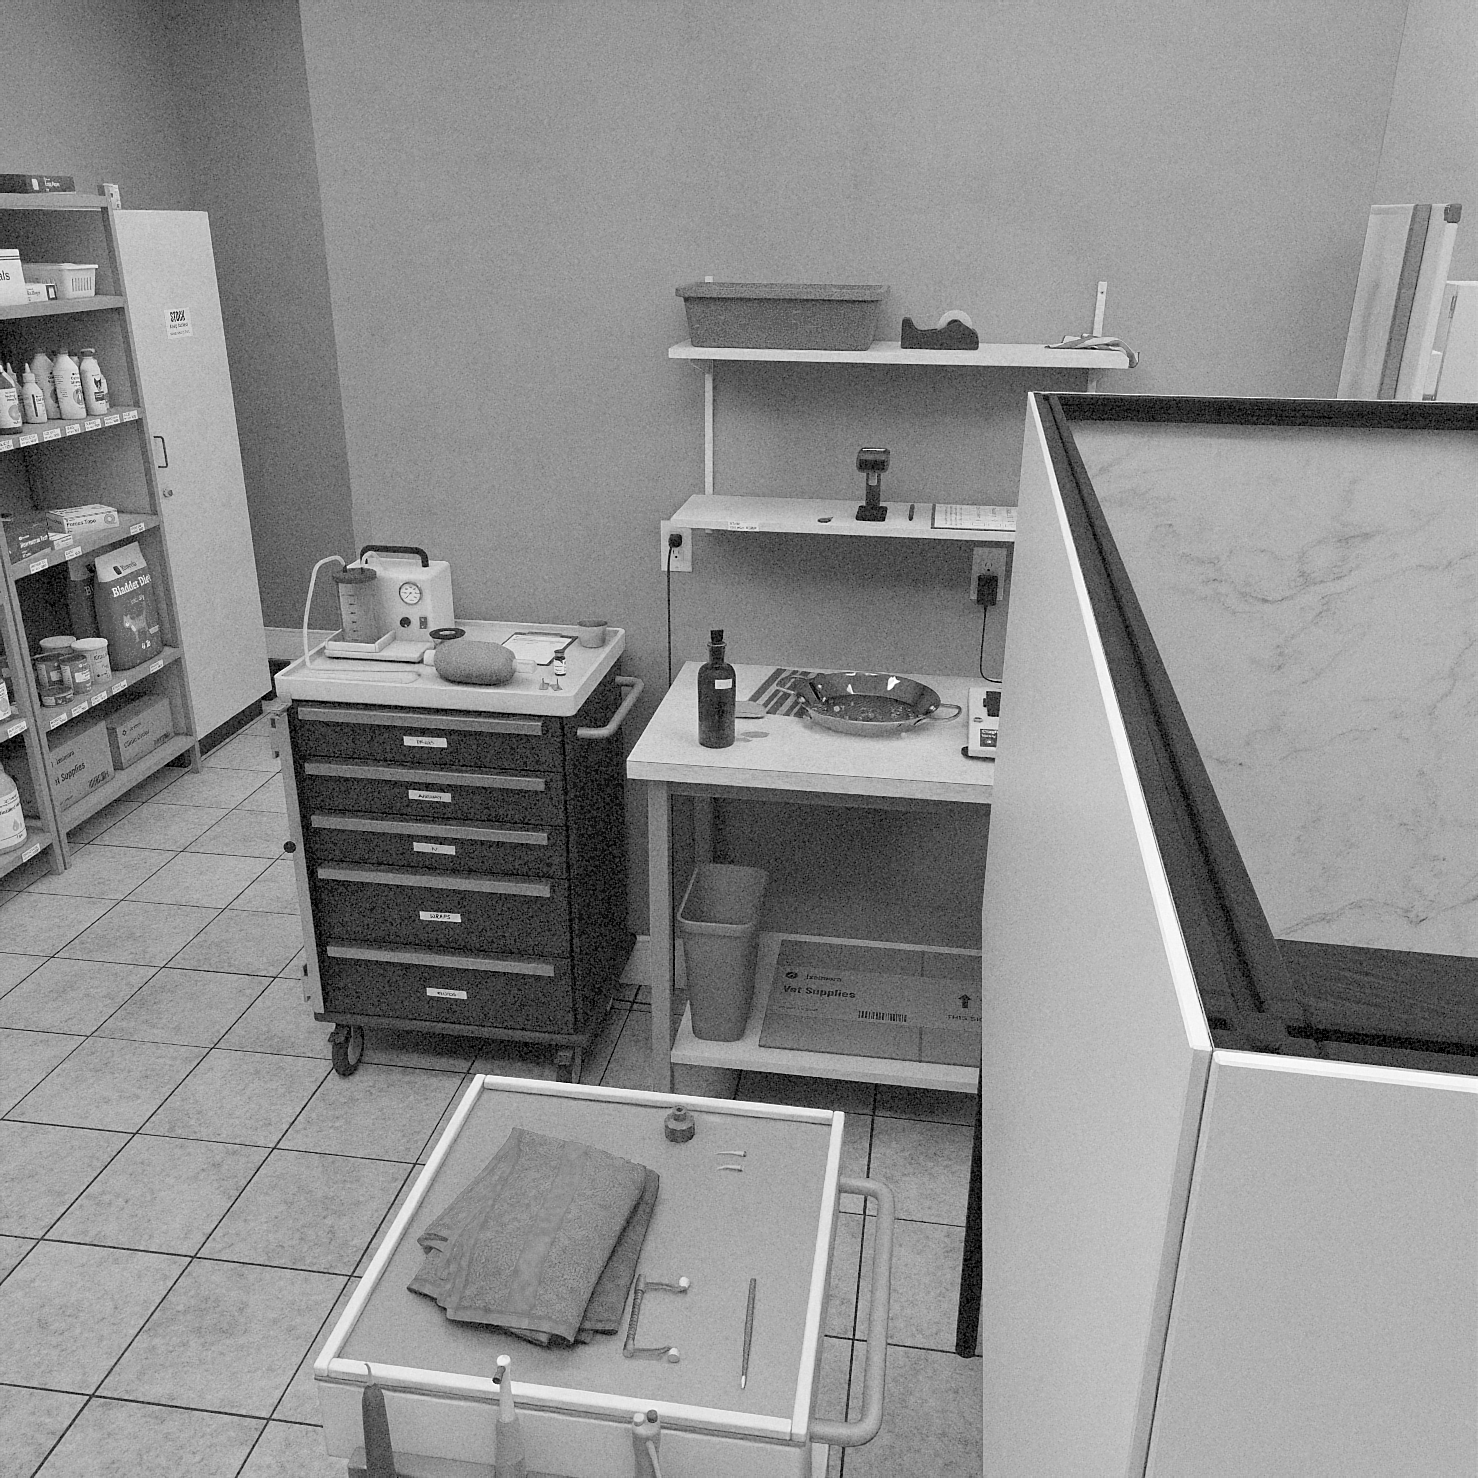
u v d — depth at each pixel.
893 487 2.821
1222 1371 0.404
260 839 4.132
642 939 3.324
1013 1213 0.979
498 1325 1.136
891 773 2.438
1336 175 2.485
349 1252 2.506
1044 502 1.211
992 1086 1.382
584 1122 1.401
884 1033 2.824
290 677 2.649
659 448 2.868
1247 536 1.751
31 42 4.212
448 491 2.977
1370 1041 0.382
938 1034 2.822
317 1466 2.086
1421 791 1.835
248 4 4.832
